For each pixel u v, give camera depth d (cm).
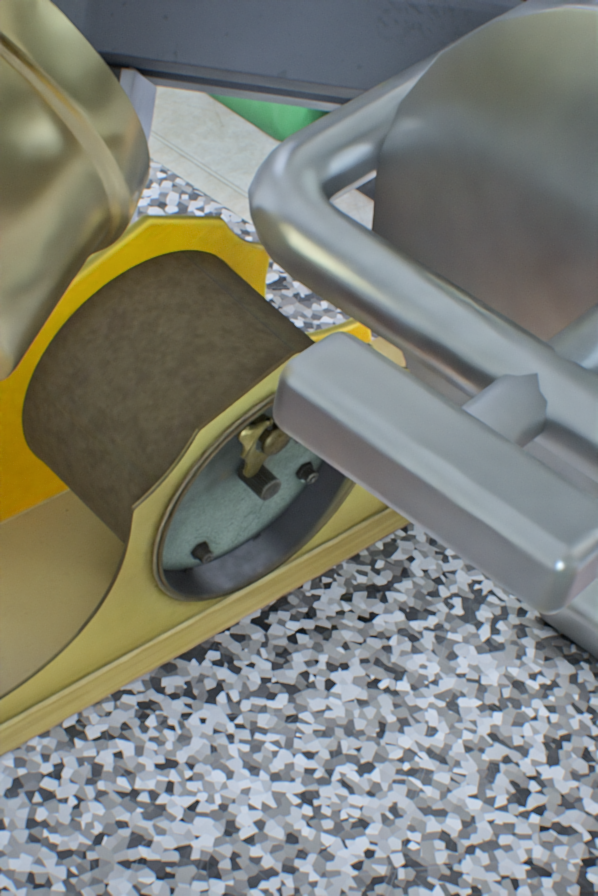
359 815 40.9
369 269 27.0
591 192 27.0
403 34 41.2
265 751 41.7
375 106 29.5
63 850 39.3
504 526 23.9
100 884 38.9
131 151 27.2
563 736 43.2
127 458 40.6
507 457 24.5
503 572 24.2
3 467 43.7
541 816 41.6
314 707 42.7
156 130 205.9
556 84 26.5
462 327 26.4
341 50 41.3
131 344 41.0
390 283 26.8
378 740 42.4
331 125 29.0
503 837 41.1
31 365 41.9
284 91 45.0
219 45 41.5
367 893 39.6
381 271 26.9
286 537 45.1
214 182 201.1
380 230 30.1
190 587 43.3
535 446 30.2
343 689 43.2
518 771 42.3
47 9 24.2
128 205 28.4
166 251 42.6
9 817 39.7
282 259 27.7
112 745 41.3
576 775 42.5
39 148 25.3
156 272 42.1
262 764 41.5
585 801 42.0
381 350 51.1
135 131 27.0
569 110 26.5
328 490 45.0
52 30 24.4
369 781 41.6
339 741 42.2
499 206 28.3
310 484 45.3
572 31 25.9
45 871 38.9
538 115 26.9
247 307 42.0
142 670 42.6
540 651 44.8
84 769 40.7
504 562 24.1
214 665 43.2
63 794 40.2
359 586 45.4
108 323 41.4
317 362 25.3
